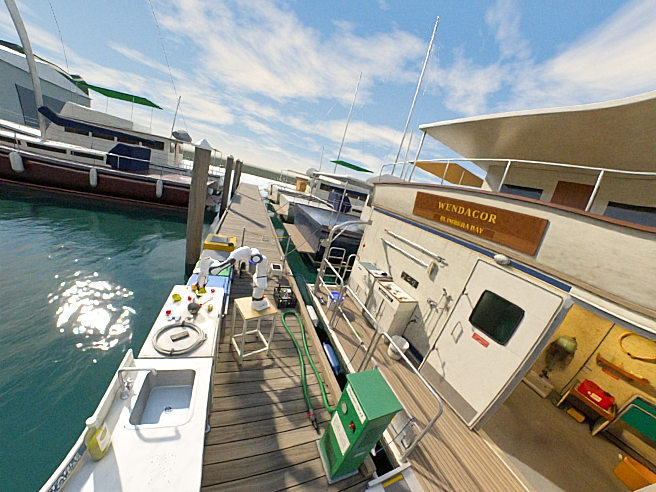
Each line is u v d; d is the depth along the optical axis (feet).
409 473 5.152
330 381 7.341
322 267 13.210
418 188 11.375
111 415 2.664
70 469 1.983
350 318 12.350
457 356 7.856
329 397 7.122
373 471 4.831
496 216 7.487
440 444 6.179
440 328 9.321
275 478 4.423
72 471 2.017
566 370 9.484
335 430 4.814
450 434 6.596
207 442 4.731
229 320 9.391
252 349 8.229
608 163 8.346
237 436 5.118
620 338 7.606
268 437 5.338
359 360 9.275
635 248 3.961
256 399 6.323
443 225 9.932
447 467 5.446
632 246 4.008
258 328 8.757
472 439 6.496
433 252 10.302
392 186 13.510
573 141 8.137
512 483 5.113
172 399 3.656
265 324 9.866
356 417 4.167
